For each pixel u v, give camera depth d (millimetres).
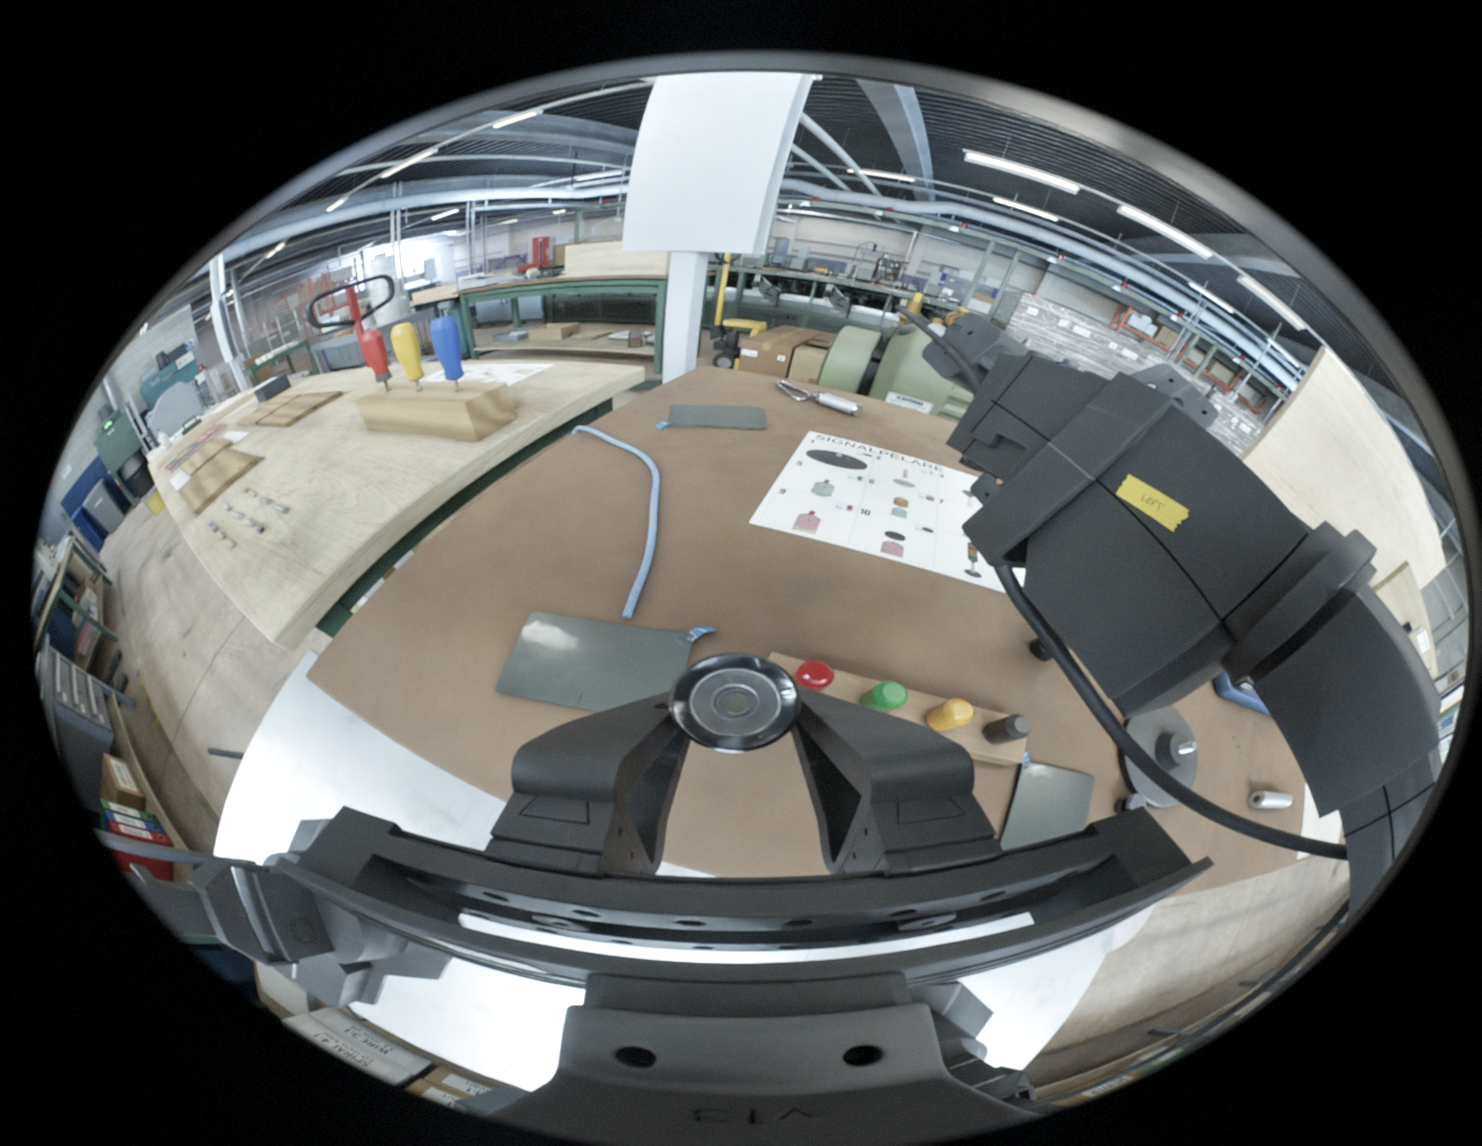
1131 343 1204
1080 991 149
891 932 52
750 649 262
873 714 96
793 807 203
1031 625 96
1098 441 66
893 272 7323
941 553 340
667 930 53
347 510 321
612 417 427
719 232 334
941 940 224
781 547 321
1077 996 144
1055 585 81
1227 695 274
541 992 154
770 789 208
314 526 302
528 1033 109
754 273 2760
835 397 485
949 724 207
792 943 51
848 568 315
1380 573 269
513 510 315
